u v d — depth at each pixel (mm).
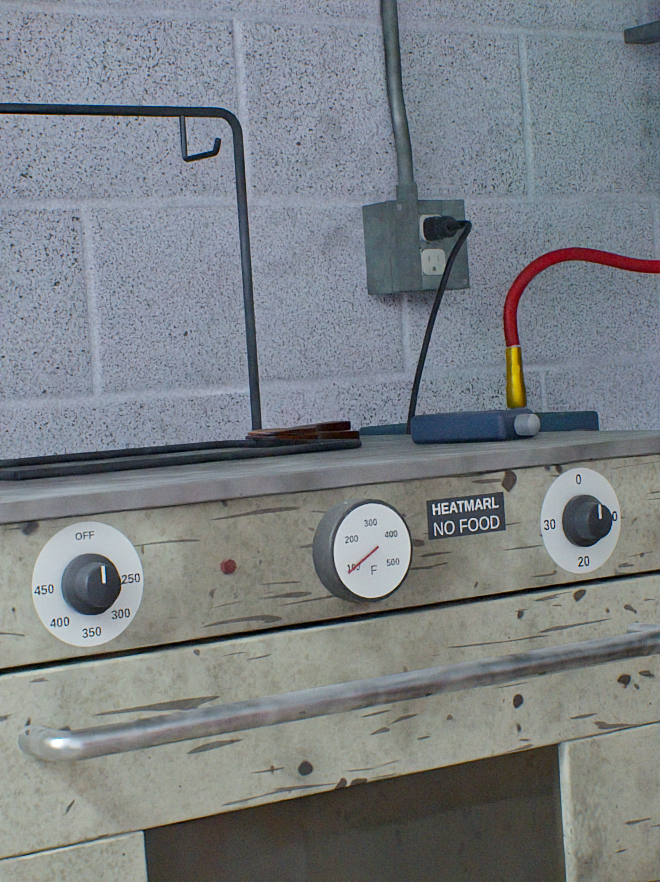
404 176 2326
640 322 2566
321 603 1475
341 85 2310
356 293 2319
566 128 2499
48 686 1351
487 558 1562
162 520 1401
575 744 1611
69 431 2113
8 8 2079
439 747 1534
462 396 2405
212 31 2214
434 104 2385
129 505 1380
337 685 1425
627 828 1641
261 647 1445
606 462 1631
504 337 2442
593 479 1623
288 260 2267
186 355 2192
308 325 2282
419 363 2186
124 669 1383
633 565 1647
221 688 1426
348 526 1461
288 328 2266
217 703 1425
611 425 2538
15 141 2080
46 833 1349
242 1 2235
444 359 2390
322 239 2293
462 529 1547
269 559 1450
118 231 2146
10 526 1336
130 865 1385
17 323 2080
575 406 2505
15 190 2080
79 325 2120
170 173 2183
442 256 2311
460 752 1546
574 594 1611
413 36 2368
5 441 2072
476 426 1737
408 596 1519
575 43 2508
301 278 2277
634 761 1646
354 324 2317
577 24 2510
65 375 2110
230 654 1431
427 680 1461
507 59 2447
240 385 2234
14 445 2077
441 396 2388
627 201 2557
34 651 1345
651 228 2577
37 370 2092
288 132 2269
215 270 2213
